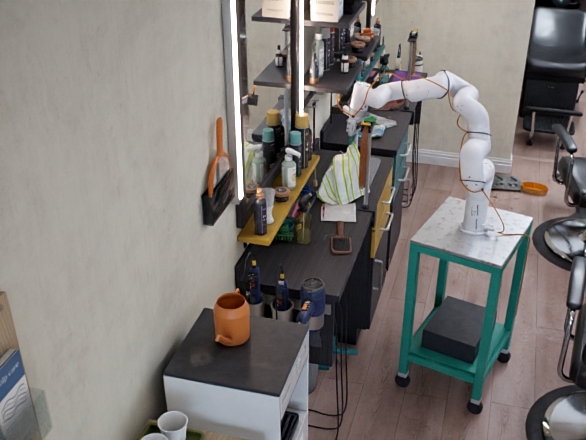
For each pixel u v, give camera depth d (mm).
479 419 3463
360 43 3713
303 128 3205
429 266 4525
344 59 3438
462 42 5189
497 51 5159
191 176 2322
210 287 2635
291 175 3106
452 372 3433
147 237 2077
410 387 3640
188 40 2153
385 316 4110
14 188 1456
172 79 2086
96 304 1847
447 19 5136
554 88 6279
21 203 1486
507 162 5533
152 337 2207
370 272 3654
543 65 5897
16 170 1454
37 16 1446
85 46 1629
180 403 2188
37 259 1569
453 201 3498
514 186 5391
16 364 1484
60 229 1639
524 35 5060
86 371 1845
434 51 5269
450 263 4554
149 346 2195
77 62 1608
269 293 2886
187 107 2215
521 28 5042
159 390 2316
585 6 6511
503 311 4155
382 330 4008
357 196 3414
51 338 1666
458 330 3487
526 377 3704
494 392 3614
